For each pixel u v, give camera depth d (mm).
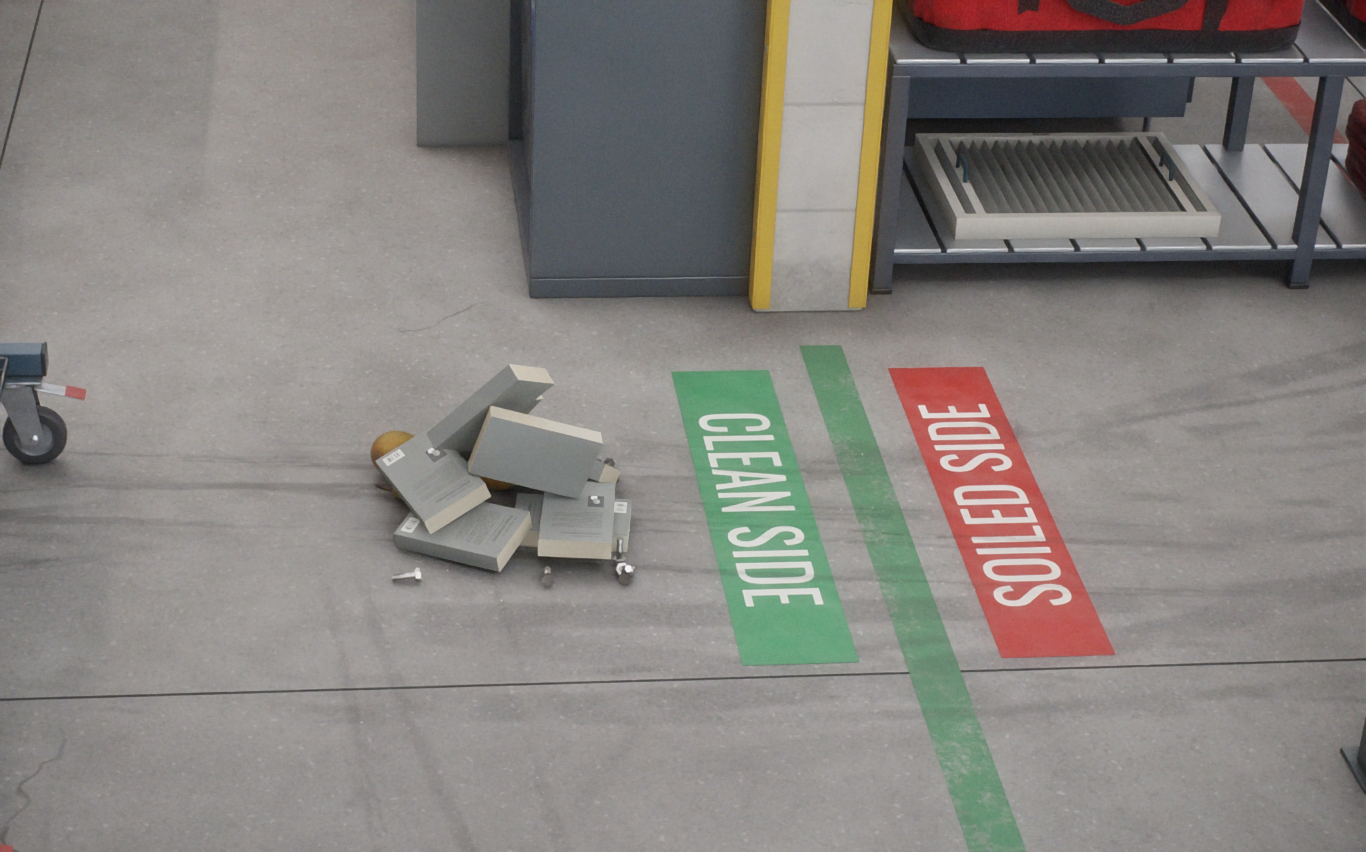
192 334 4656
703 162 4739
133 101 5561
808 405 4523
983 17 4683
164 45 5845
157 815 3472
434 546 4029
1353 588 4083
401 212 5135
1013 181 5097
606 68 4631
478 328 4722
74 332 4645
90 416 4387
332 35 5940
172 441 4326
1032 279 4992
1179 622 3979
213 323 4696
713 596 3988
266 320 4715
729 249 4830
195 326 4683
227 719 3664
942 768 3633
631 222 4781
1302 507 4292
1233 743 3713
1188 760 3674
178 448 4307
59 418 4216
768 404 4519
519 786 3559
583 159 4710
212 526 4102
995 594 4024
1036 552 4135
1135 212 4952
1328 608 4030
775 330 4763
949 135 5238
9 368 4144
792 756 3643
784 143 4662
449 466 4091
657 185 4751
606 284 4837
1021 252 4903
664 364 4632
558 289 4831
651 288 4851
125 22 5957
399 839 3449
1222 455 4431
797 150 4671
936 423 4485
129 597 3920
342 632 3862
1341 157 5337
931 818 3535
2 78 5641
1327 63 4783
